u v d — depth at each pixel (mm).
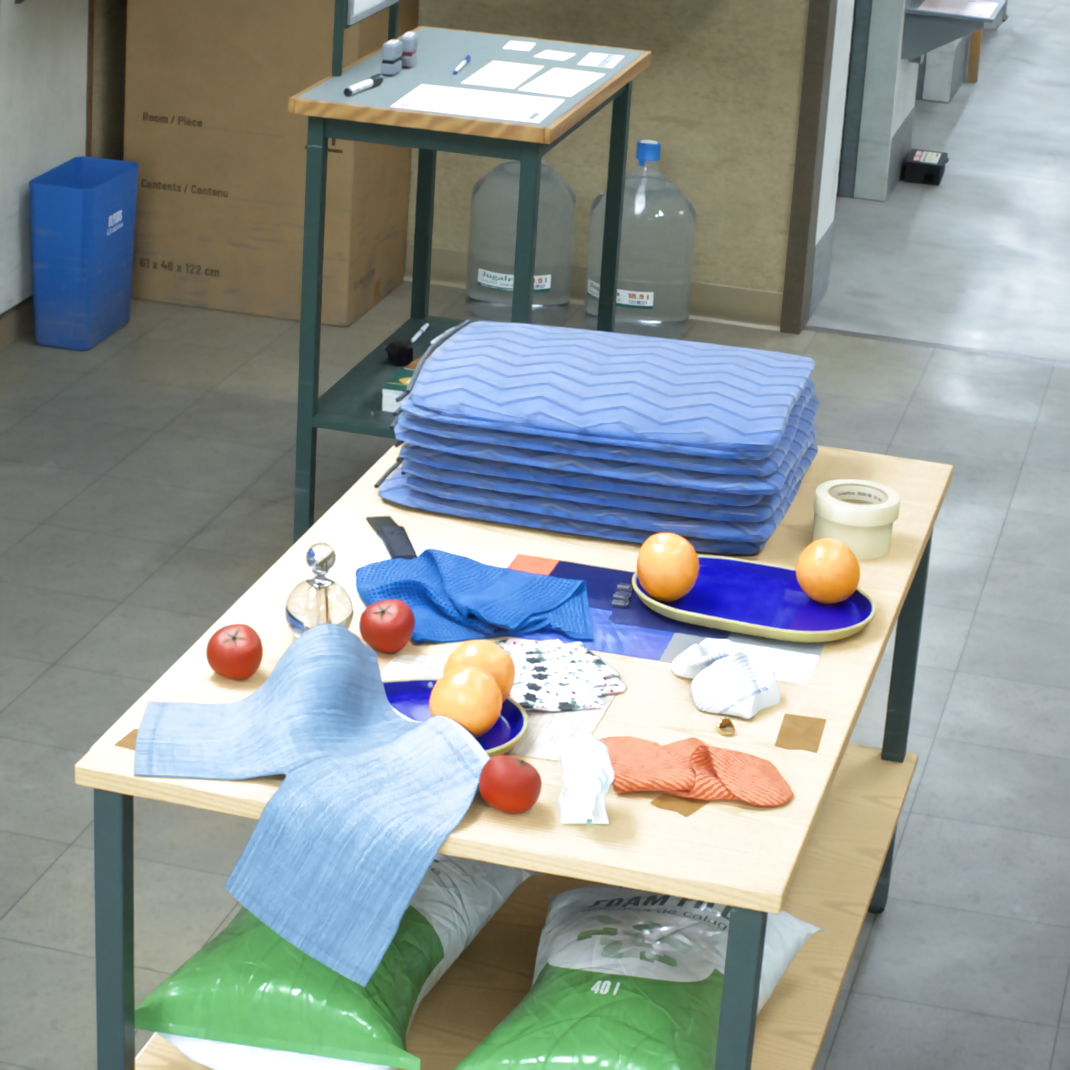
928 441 6298
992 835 4461
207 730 2974
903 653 4035
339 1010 3017
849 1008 3919
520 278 5052
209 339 6654
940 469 3942
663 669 3219
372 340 6730
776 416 3596
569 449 3557
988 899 4254
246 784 2868
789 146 6871
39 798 4353
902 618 4017
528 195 4996
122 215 6561
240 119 6697
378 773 2867
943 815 4518
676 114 6915
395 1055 3022
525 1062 2960
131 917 2967
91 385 6275
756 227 6961
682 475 3549
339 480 5802
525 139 4931
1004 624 5305
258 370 6455
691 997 3049
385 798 2839
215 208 6790
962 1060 3803
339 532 3556
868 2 8199
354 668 2993
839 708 3149
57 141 6570
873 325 7140
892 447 6241
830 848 3820
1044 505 5950
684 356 3806
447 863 3360
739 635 3326
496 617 3290
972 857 4384
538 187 5006
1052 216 8383
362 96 5065
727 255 7004
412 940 3181
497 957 3479
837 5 6851
